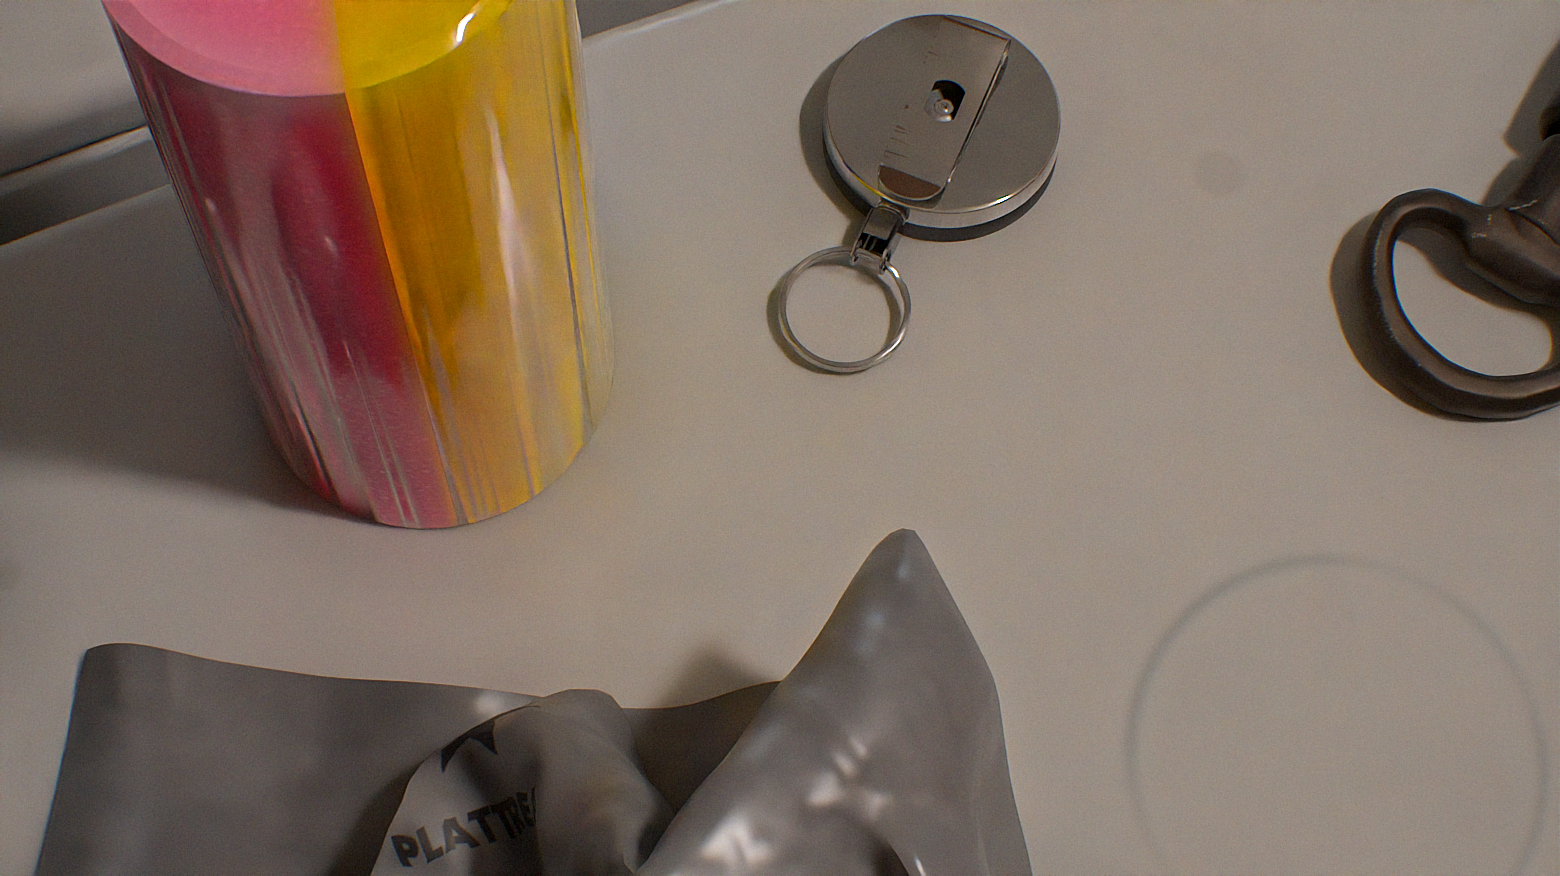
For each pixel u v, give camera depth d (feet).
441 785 1.376
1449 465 1.547
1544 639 1.496
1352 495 1.539
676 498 1.544
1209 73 1.673
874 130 1.613
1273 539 1.527
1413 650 1.495
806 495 1.544
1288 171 1.640
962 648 1.268
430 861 1.356
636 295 1.604
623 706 1.486
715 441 1.560
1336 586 1.513
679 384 1.577
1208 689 1.486
